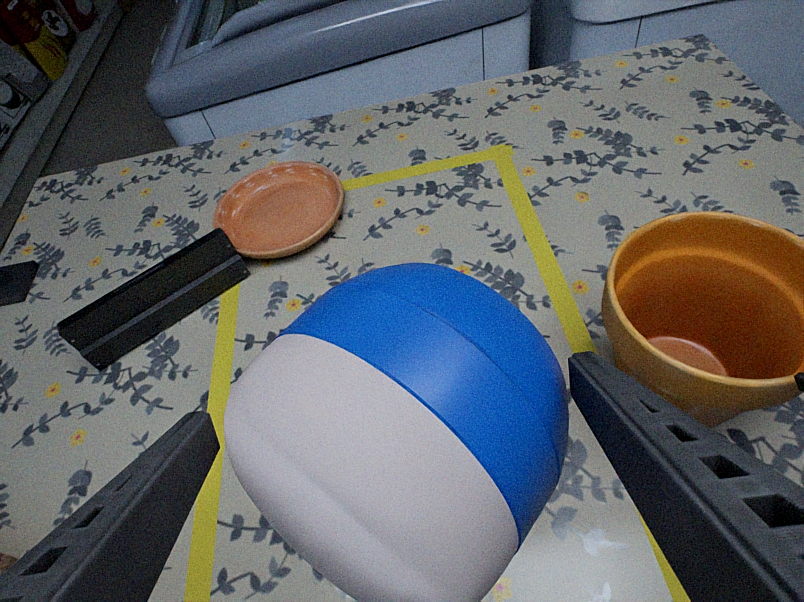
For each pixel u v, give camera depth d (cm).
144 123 236.6
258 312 55.6
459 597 8.7
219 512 43.0
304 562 39.6
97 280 62.8
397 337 9.2
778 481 5.7
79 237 68.4
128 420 49.9
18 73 227.8
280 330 53.6
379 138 71.0
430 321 9.4
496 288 52.4
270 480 8.8
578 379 9.7
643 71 70.6
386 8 76.8
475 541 8.4
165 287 53.5
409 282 10.3
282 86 84.3
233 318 55.6
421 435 8.3
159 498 8.4
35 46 235.9
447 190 62.4
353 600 37.5
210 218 66.4
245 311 55.9
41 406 52.6
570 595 35.6
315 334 9.7
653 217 54.7
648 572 35.6
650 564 35.9
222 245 54.7
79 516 7.5
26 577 6.3
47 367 55.7
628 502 38.5
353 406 8.4
